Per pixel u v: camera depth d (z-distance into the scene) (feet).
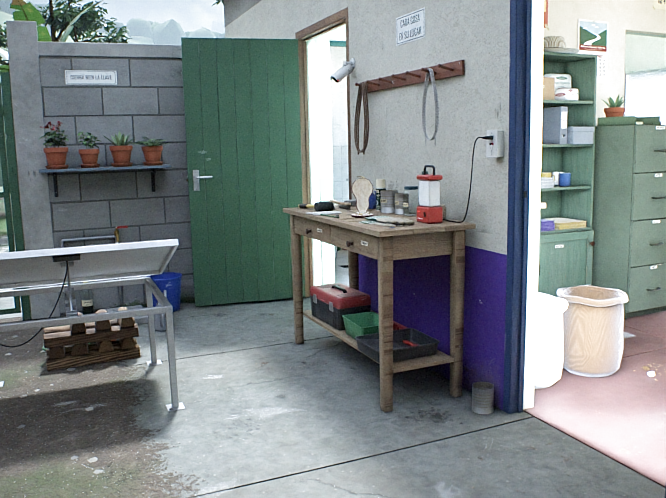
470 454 8.119
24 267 9.800
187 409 9.750
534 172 8.953
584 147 14.497
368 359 11.894
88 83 14.996
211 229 15.820
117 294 15.934
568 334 10.721
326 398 10.085
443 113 10.260
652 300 14.220
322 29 14.557
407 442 8.507
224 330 14.004
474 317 9.930
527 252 8.994
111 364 11.863
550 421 9.009
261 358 12.083
